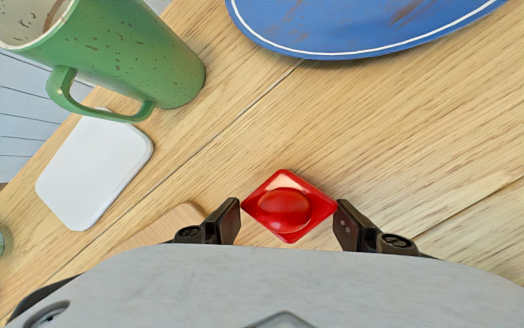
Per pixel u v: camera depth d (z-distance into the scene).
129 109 0.194
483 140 0.112
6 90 0.478
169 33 0.124
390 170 0.124
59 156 0.207
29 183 0.234
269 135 0.149
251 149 0.153
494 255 0.107
